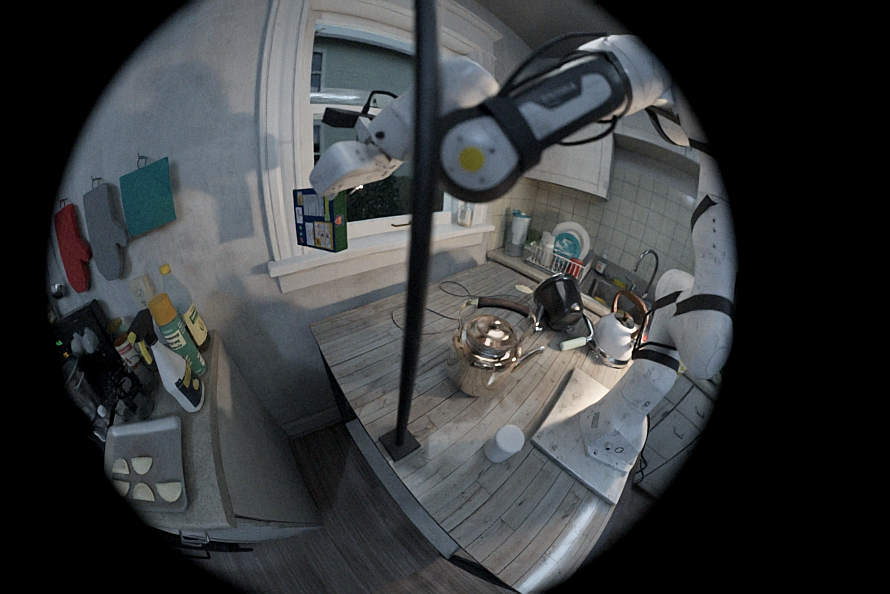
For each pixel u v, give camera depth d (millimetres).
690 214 361
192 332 443
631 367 224
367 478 854
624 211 810
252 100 381
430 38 77
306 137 556
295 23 282
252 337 689
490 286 887
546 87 107
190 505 125
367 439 890
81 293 191
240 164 454
